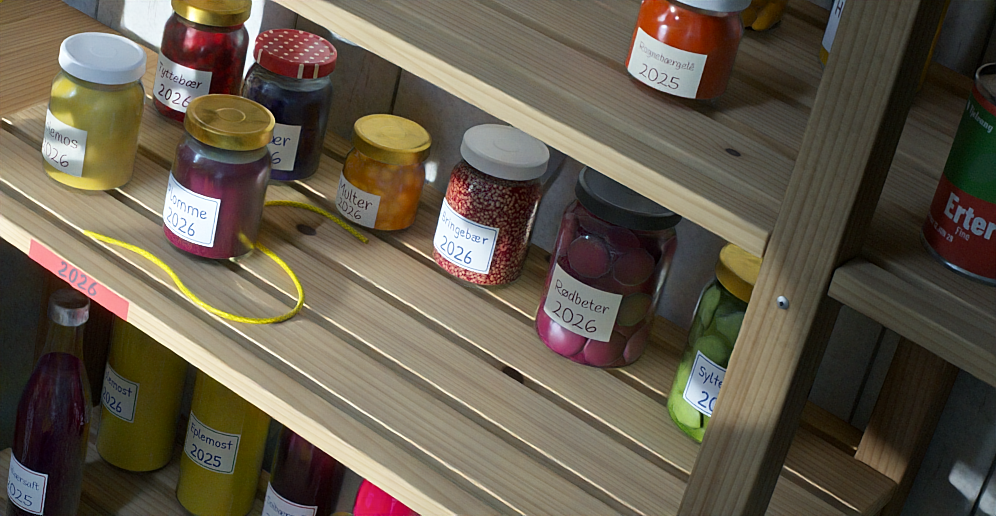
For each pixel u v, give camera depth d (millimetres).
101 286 1563
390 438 1459
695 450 1488
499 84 1255
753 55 1360
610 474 1447
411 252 1681
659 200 1190
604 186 1514
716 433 1209
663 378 1566
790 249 1135
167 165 1744
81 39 1647
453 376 1525
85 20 2001
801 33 1409
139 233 1633
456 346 1561
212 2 1747
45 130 1665
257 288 1589
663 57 1249
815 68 1372
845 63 1075
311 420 1451
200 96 1592
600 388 1540
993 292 1127
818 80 1343
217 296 1571
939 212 1144
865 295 1112
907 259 1144
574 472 1444
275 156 1707
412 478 1409
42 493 1828
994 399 1464
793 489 1463
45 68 1900
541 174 1591
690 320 1638
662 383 1559
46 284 2093
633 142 1216
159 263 1592
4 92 1847
